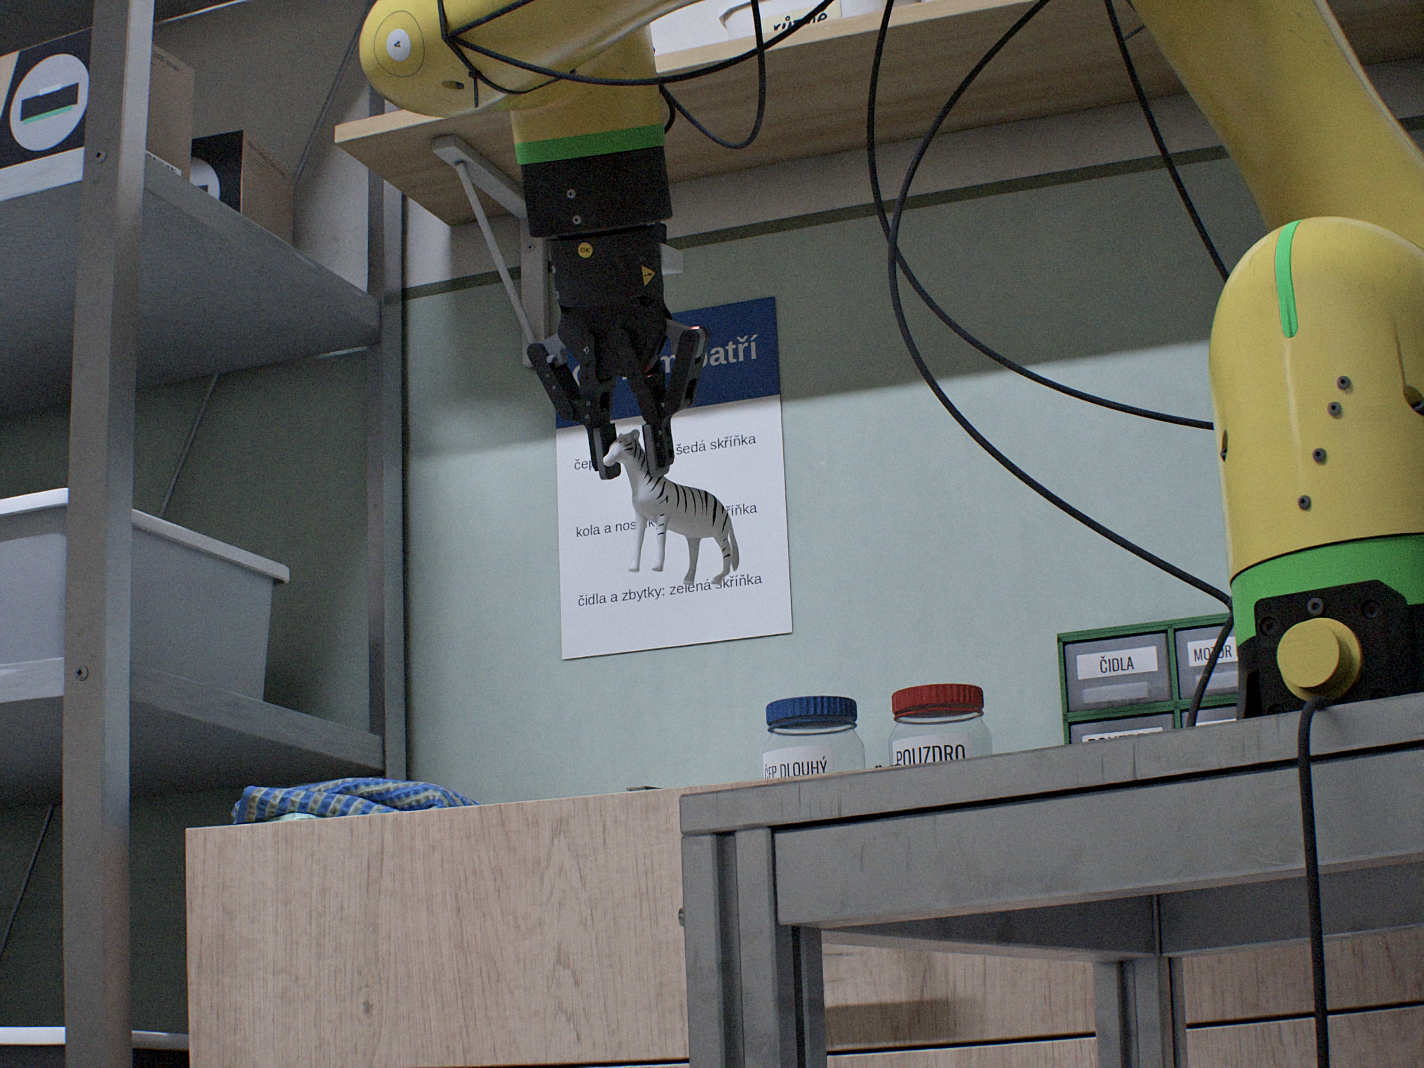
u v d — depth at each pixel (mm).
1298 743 742
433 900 1547
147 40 1767
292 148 2249
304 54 2270
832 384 1981
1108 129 1937
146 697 1671
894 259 1199
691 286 2051
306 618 2124
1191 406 1859
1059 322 1916
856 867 858
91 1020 1558
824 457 1969
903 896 845
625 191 1560
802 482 1971
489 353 2113
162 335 2078
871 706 1905
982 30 1795
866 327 1980
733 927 886
